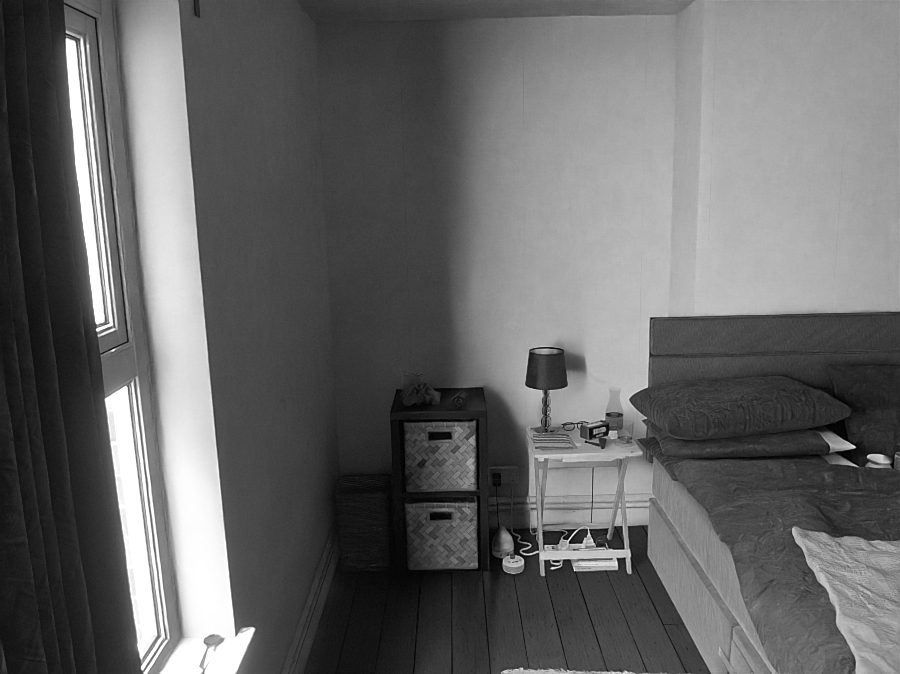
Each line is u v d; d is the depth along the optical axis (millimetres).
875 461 2653
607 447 3221
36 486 810
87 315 925
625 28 3284
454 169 3410
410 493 3241
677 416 2677
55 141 813
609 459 3173
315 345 3144
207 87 1797
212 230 1818
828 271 3127
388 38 3296
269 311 2369
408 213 3450
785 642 1769
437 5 3033
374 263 3497
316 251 3216
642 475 3703
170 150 1668
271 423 2360
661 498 3035
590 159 3399
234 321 1986
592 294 3523
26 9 774
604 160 3399
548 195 3432
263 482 2242
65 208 832
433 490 3240
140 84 1640
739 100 2990
